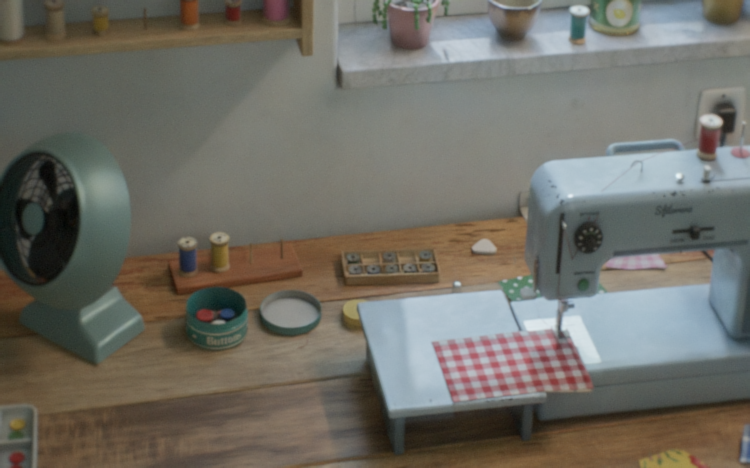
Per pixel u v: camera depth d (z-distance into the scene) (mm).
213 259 2628
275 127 2676
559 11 2846
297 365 2470
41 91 2556
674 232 2318
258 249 2692
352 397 2415
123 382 2421
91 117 2593
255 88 2639
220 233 2633
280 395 2412
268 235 2755
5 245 2432
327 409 2390
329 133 2704
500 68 2705
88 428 2335
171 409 2376
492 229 2793
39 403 2375
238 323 2490
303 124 2686
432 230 2784
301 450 2315
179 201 2690
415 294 2631
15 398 2382
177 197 2687
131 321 2500
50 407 2369
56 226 2403
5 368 2437
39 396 2388
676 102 2836
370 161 2743
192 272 2621
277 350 2498
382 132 2726
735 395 2423
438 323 2429
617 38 2772
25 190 2384
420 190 2789
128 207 2384
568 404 2368
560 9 2853
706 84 2835
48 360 2456
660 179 2317
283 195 2731
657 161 2357
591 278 2323
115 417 2357
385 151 2742
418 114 2728
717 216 2322
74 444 2306
